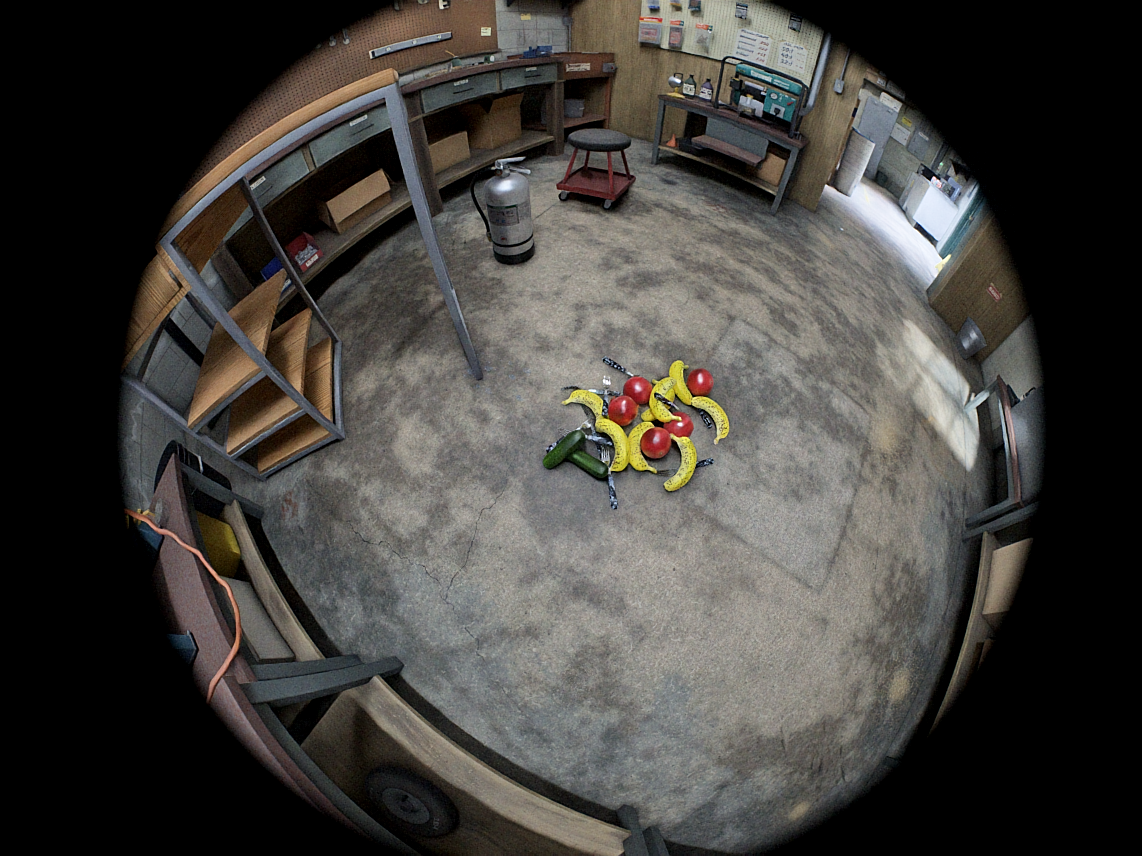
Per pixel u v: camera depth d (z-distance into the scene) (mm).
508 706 699
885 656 669
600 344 1204
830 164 1481
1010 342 953
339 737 447
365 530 899
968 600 669
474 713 680
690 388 1075
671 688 727
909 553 840
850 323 1346
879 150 2801
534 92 1952
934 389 1206
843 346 1267
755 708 672
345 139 834
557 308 1279
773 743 596
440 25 852
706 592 849
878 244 1907
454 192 1787
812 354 1229
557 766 608
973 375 1319
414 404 1091
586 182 1607
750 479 994
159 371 780
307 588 790
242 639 345
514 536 917
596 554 900
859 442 1053
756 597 835
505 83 1208
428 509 940
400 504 942
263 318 677
